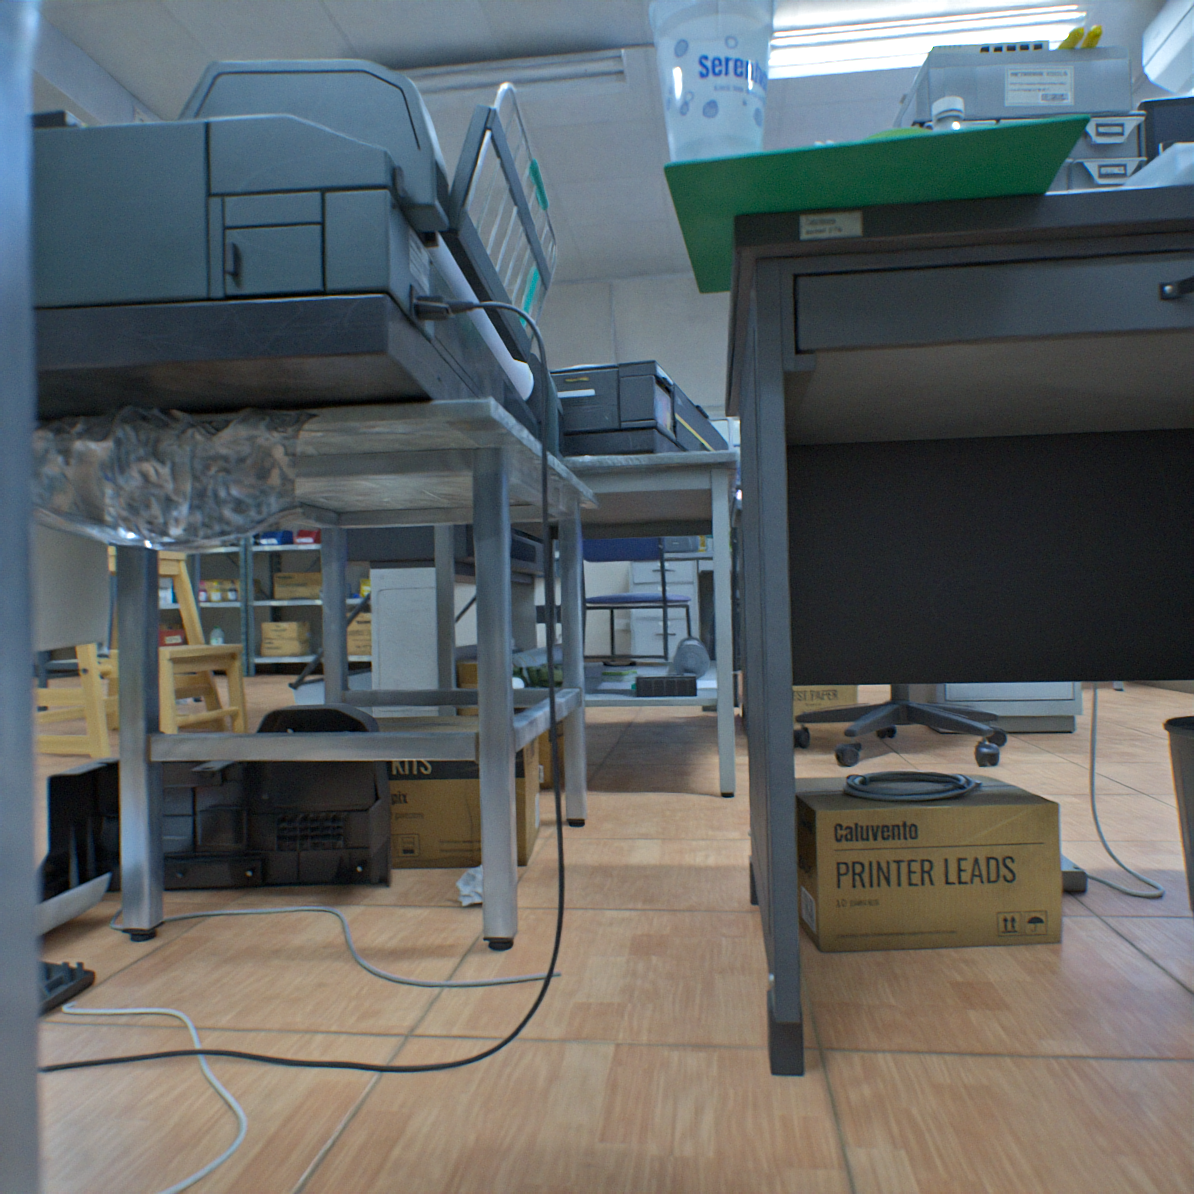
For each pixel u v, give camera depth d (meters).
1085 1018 0.935
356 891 1.423
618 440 2.071
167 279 0.832
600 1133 0.751
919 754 2.565
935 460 1.342
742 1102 0.793
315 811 1.467
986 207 0.772
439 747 1.175
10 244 0.241
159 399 0.972
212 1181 0.698
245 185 0.829
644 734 3.100
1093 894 1.323
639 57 3.996
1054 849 1.140
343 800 1.426
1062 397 1.047
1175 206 0.754
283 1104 0.807
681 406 2.319
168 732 2.943
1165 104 1.279
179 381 0.900
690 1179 0.688
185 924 1.287
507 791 1.161
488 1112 0.787
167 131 0.834
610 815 1.904
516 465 1.258
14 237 0.242
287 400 0.991
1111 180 1.173
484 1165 0.711
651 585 5.922
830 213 0.788
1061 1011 0.952
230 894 1.422
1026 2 3.680
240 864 1.442
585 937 1.201
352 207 0.822
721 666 2.051
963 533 1.335
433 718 1.764
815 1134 0.742
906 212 0.780
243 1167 0.715
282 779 1.424
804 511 1.363
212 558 7.022
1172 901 1.284
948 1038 0.900
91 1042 0.933
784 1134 0.744
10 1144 0.233
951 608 1.336
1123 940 1.144
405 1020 0.969
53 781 1.320
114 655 2.986
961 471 1.337
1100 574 1.312
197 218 0.831
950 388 0.990
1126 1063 0.842
